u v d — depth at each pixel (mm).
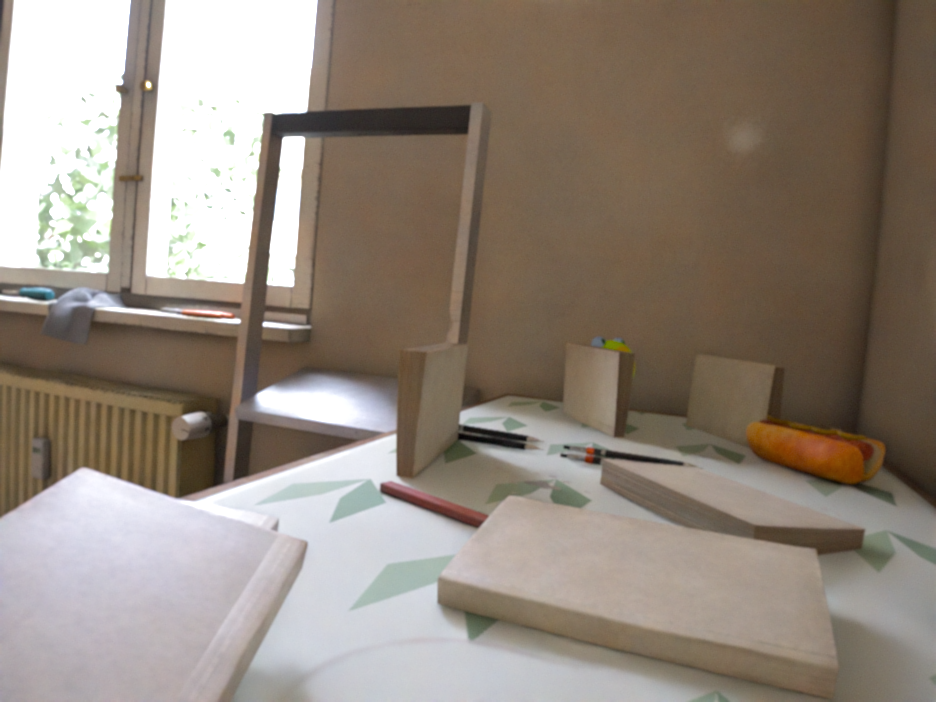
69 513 248
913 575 397
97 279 1634
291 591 316
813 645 263
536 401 1090
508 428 817
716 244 1064
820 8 996
